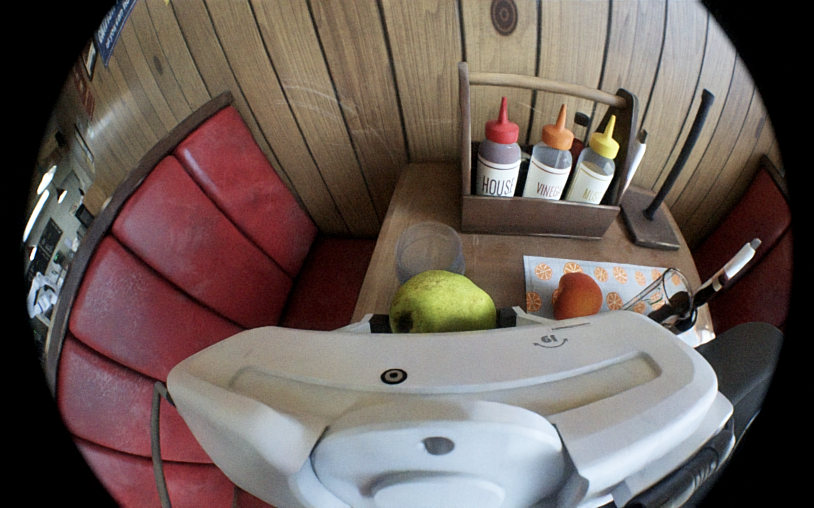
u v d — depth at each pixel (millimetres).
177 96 381
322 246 829
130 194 213
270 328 100
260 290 577
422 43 307
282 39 301
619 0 102
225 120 404
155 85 316
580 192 290
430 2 235
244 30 263
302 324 651
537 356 63
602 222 296
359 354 78
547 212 310
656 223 306
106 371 121
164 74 295
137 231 235
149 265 273
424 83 378
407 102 420
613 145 214
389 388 60
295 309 686
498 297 312
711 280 165
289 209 684
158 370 248
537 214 318
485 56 305
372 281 360
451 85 371
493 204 320
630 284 270
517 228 352
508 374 58
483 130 439
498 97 368
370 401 56
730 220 229
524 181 365
